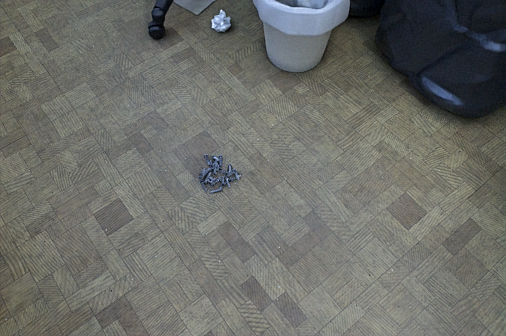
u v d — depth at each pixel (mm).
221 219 1103
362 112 1277
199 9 1502
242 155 1201
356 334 962
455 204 1124
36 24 1470
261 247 1065
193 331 965
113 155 1202
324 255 1054
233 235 1081
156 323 974
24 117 1270
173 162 1190
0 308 991
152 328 969
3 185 1154
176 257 1052
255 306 993
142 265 1042
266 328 968
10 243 1071
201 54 1398
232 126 1252
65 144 1221
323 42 1266
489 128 1247
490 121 1260
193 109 1284
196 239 1076
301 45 1234
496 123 1256
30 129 1248
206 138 1231
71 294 1007
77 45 1419
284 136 1234
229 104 1293
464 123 1256
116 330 967
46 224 1097
